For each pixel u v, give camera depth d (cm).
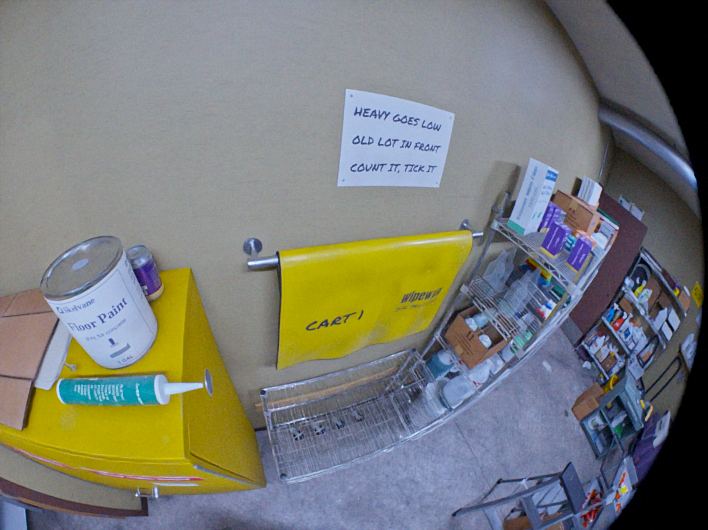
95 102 30.8
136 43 26.6
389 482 124.5
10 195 31.3
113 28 22.3
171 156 43.7
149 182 45.3
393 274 67.4
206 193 51.0
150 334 39.5
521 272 107.1
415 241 64.6
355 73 41.7
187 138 42.5
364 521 101.4
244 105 41.6
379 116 49.0
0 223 33.0
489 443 131.7
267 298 75.4
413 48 38.7
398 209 67.6
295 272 57.5
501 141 60.2
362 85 43.7
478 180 68.5
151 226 51.4
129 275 34.2
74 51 21.4
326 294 64.9
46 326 36.0
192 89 36.7
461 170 64.2
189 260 60.0
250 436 118.5
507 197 69.4
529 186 60.5
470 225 81.4
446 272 73.3
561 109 53.6
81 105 29.7
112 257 30.7
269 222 59.8
